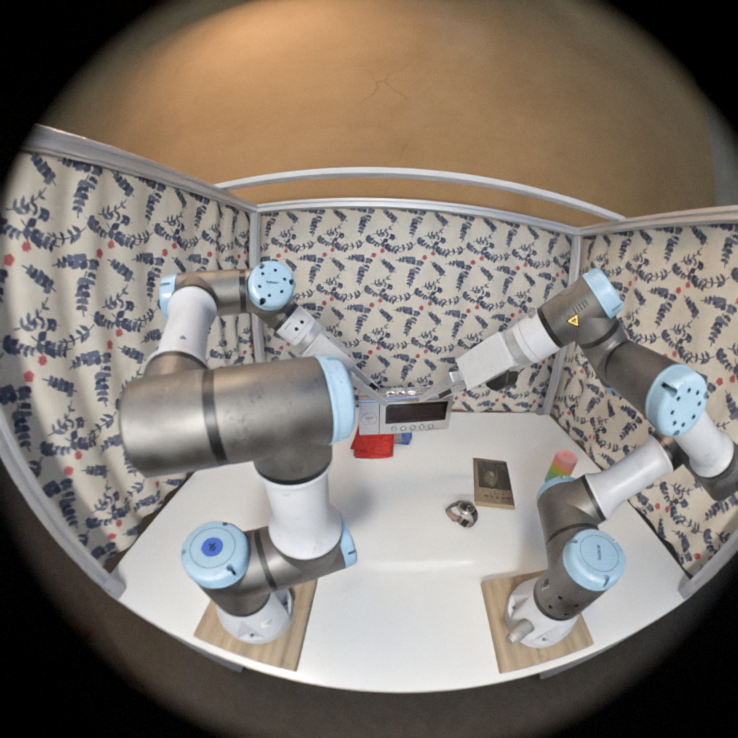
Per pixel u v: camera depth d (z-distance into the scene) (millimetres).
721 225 230
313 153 817
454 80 695
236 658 192
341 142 803
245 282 296
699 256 310
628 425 552
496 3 496
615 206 811
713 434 132
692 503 280
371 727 320
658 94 533
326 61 671
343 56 663
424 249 842
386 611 312
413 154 815
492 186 555
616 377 214
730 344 248
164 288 245
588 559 199
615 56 506
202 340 215
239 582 201
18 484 110
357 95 733
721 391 266
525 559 391
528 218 750
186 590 273
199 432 133
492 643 240
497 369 328
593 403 721
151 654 355
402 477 655
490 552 421
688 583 179
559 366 910
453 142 791
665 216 362
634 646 368
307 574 242
